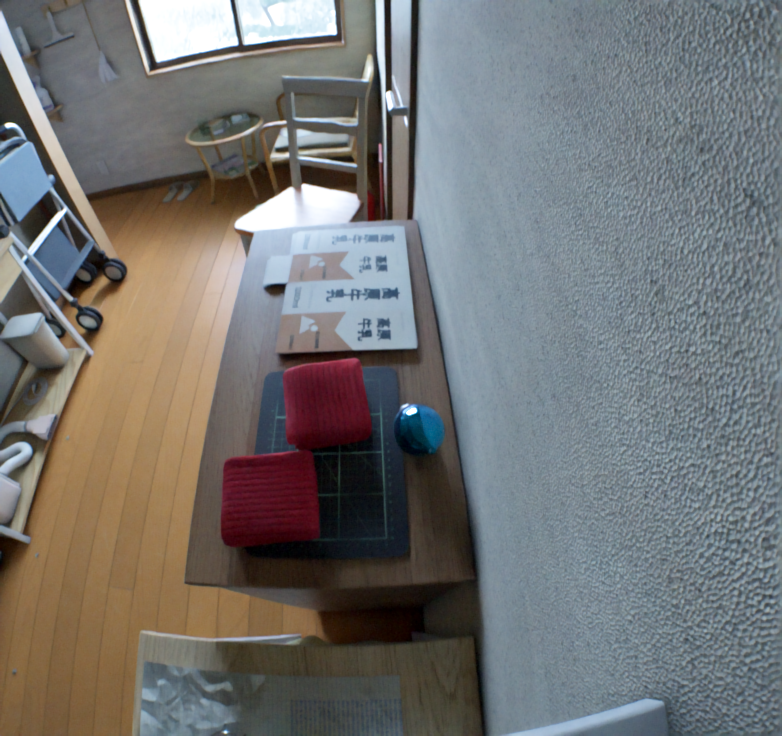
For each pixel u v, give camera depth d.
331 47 1.968
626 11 0.095
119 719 0.814
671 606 0.099
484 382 0.341
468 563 0.381
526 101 0.192
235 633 1.008
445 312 0.514
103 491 1.263
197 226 2.226
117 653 0.937
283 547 0.392
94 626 0.978
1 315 1.386
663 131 0.096
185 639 0.371
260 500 0.387
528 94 0.188
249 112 2.268
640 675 0.108
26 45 1.539
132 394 1.519
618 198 0.127
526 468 0.243
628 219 0.123
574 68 0.137
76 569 1.085
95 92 1.961
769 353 0.070
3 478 1.098
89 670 0.891
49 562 1.087
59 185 1.583
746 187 0.070
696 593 0.089
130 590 1.062
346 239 0.686
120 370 1.595
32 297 1.629
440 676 0.352
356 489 0.430
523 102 0.197
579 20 0.123
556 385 0.196
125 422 1.439
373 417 0.484
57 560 1.095
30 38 1.557
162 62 1.965
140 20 1.722
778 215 0.063
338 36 1.964
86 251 1.686
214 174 2.278
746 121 0.065
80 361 1.557
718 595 0.080
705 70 0.073
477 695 0.338
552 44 0.150
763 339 0.071
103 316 1.803
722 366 0.086
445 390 0.508
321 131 1.366
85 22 1.592
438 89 0.425
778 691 0.053
